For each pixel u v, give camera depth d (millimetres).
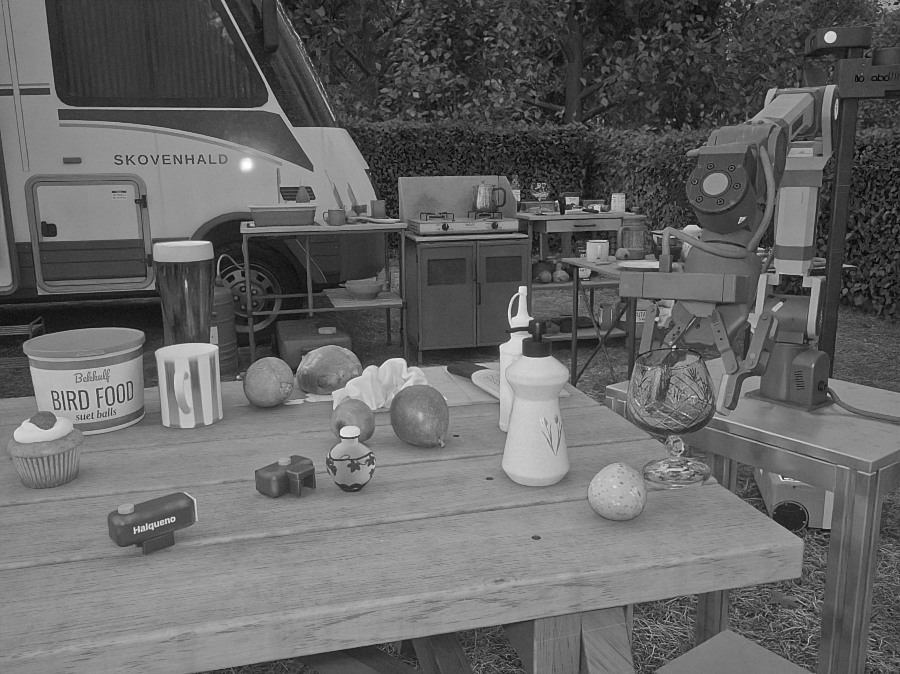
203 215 4503
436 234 4394
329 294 4496
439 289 4215
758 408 1115
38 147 4230
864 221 5283
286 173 4568
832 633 984
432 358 4463
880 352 4448
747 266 793
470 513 790
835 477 956
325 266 4712
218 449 964
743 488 2614
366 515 778
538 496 817
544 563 680
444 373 1288
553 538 725
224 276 4686
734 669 1312
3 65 4115
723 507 786
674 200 7583
